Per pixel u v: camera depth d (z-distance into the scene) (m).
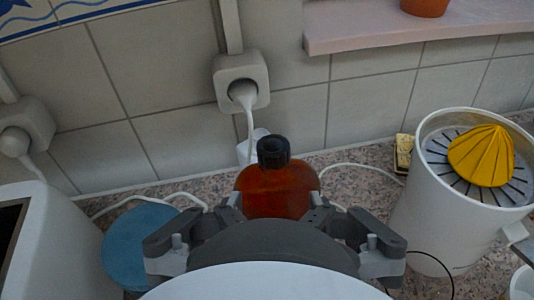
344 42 0.385
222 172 0.548
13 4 0.295
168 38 0.367
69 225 0.309
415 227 0.354
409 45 0.434
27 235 0.260
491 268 0.380
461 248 0.322
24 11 0.304
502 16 0.412
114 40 0.354
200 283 0.062
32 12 0.307
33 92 0.376
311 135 0.529
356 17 0.423
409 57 0.449
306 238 0.105
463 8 0.434
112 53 0.365
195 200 0.503
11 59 0.338
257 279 0.061
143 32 0.355
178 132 0.473
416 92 0.502
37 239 0.258
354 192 0.495
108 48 0.359
